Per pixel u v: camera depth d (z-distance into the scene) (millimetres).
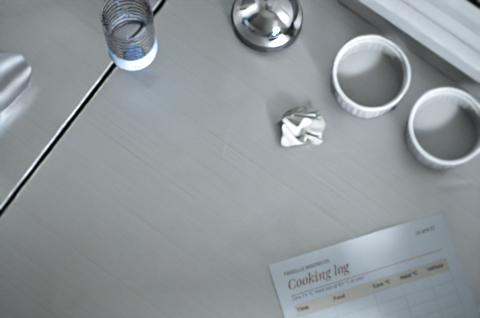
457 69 1509
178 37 1557
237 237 1504
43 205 1510
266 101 1540
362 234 1506
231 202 1513
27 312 1482
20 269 1493
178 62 1550
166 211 1510
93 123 1532
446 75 1550
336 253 1498
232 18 1550
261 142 1529
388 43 1513
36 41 1554
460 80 1533
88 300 1486
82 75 1545
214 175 1520
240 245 1502
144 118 1534
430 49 1509
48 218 1506
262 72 1548
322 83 1546
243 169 1522
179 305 1486
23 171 1518
